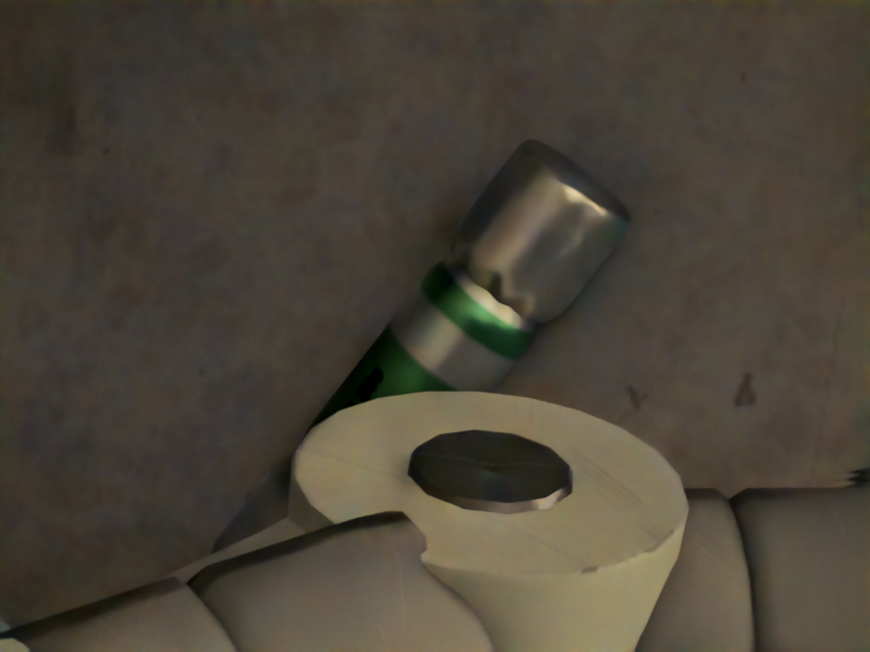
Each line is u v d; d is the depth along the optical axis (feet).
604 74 0.750
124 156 0.830
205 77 0.817
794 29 0.722
